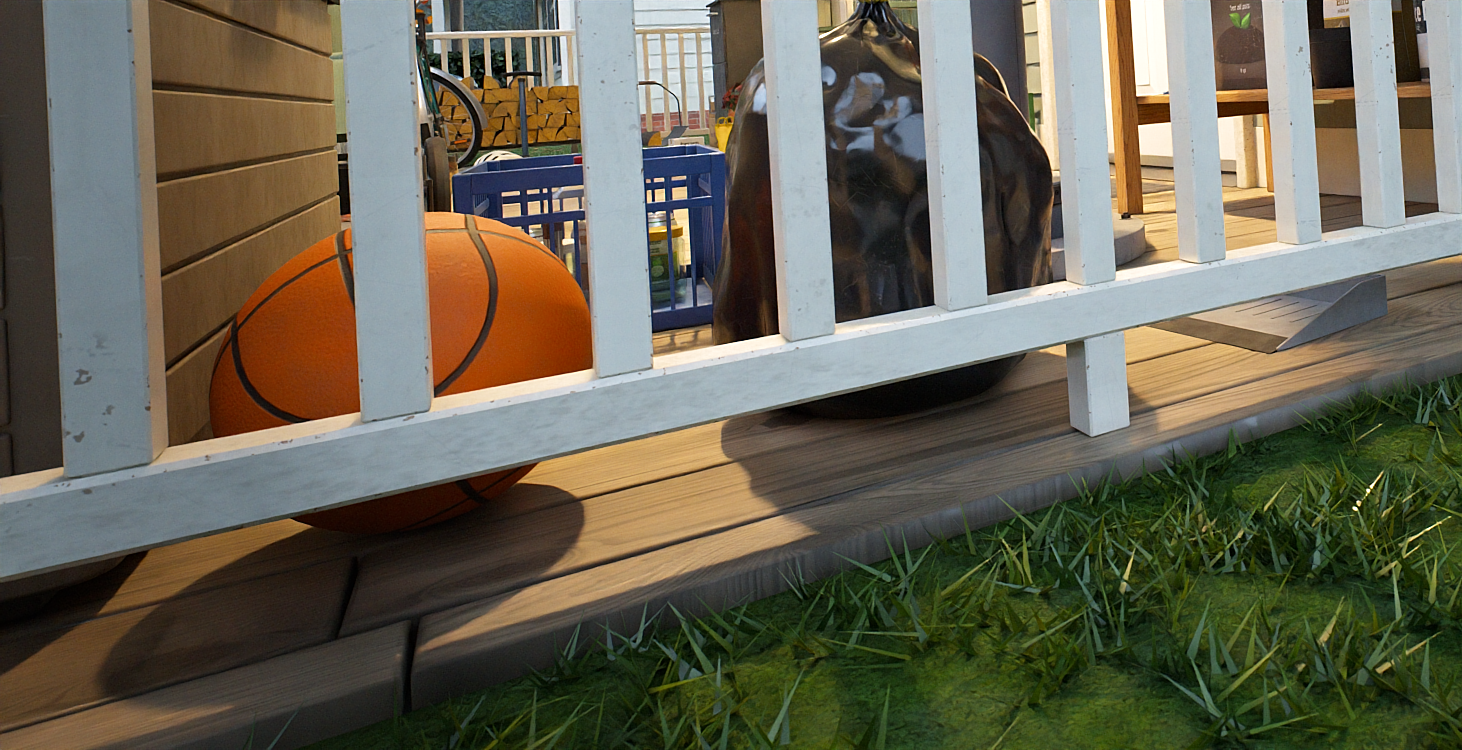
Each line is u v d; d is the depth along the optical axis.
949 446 0.859
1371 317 1.192
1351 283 1.253
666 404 0.677
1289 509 0.725
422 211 0.624
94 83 0.539
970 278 0.805
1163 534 0.689
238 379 0.667
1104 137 0.879
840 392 0.742
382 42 0.607
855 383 0.746
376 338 0.599
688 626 0.608
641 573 0.660
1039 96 3.696
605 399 0.658
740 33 6.713
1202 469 0.795
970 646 0.577
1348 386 0.953
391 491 0.596
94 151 0.538
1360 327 1.162
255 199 1.058
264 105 1.120
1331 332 1.142
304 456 0.575
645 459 0.873
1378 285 1.205
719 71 6.811
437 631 0.601
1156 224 2.078
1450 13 1.135
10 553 0.511
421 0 5.858
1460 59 1.140
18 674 0.583
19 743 0.515
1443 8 1.137
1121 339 0.875
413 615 0.627
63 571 0.641
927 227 0.913
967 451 0.844
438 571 0.682
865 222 0.884
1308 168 1.007
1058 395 0.980
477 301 0.719
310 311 0.678
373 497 0.593
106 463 0.535
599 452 0.899
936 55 0.798
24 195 0.638
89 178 0.536
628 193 0.675
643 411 0.669
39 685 0.570
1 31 0.636
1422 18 1.813
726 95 6.429
